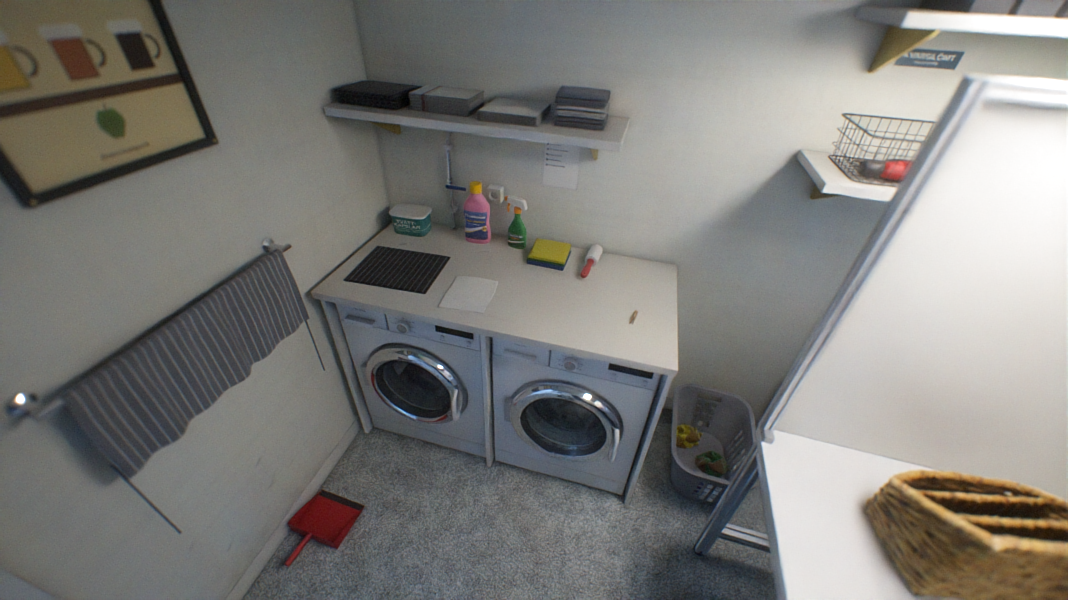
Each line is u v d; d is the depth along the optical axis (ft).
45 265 2.741
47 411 2.695
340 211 5.446
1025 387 3.198
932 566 2.883
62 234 2.795
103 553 3.416
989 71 3.879
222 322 3.778
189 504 4.099
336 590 5.093
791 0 3.954
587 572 5.355
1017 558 2.572
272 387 4.868
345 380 6.258
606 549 5.580
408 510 5.881
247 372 4.108
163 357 3.348
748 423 6.296
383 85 5.016
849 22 3.937
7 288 2.589
